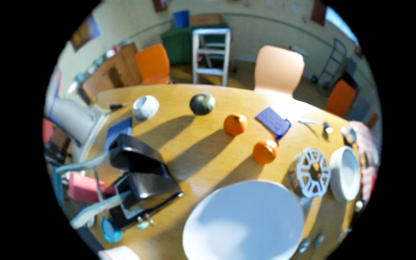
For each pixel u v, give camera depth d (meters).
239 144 0.265
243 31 1.339
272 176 0.218
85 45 0.499
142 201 0.099
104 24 0.590
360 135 0.201
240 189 0.195
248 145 0.261
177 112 0.330
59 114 0.127
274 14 0.861
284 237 0.129
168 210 0.194
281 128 0.273
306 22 0.692
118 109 0.381
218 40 1.305
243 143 0.265
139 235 0.151
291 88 0.679
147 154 0.176
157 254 0.126
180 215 0.189
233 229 0.162
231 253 0.130
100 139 0.307
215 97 0.350
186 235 0.147
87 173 0.229
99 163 0.115
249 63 1.797
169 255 0.129
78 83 0.701
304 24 0.748
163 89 0.401
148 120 0.326
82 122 0.271
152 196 0.111
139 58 0.796
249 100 0.335
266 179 0.216
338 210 0.114
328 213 0.126
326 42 0.745
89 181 0.158
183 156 0.259
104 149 0.271
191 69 1.778
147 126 0.314
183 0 0.894
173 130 0.298
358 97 0.922
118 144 0.129
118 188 0.099
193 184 0.225
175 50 1.562
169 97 0.370
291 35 1.063
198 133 0.288
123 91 0.454
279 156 0.239
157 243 0.146
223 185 0.220
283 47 1.338
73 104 0.211
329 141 0.235
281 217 0.159
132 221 0.147
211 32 0.850
